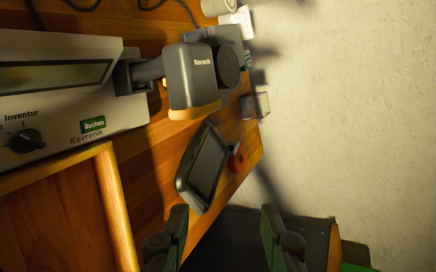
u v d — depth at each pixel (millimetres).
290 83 1301
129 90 337
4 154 236
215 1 631
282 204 1409
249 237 1251
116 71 349
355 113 1157
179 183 445
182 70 275
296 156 1330
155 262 122
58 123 283
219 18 734
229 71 446
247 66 749
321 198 1299
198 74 289
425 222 1086
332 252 1046
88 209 315
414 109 1045
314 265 1022
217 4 631
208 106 297
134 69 344
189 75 277
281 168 1386
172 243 140
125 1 432
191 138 511
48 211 276
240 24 774
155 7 490
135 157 402
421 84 1014
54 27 321
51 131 275
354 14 1110
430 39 969
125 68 338
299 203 1363
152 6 484
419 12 982
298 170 1338
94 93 327
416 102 1036
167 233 141
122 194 318
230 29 570
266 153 1411
